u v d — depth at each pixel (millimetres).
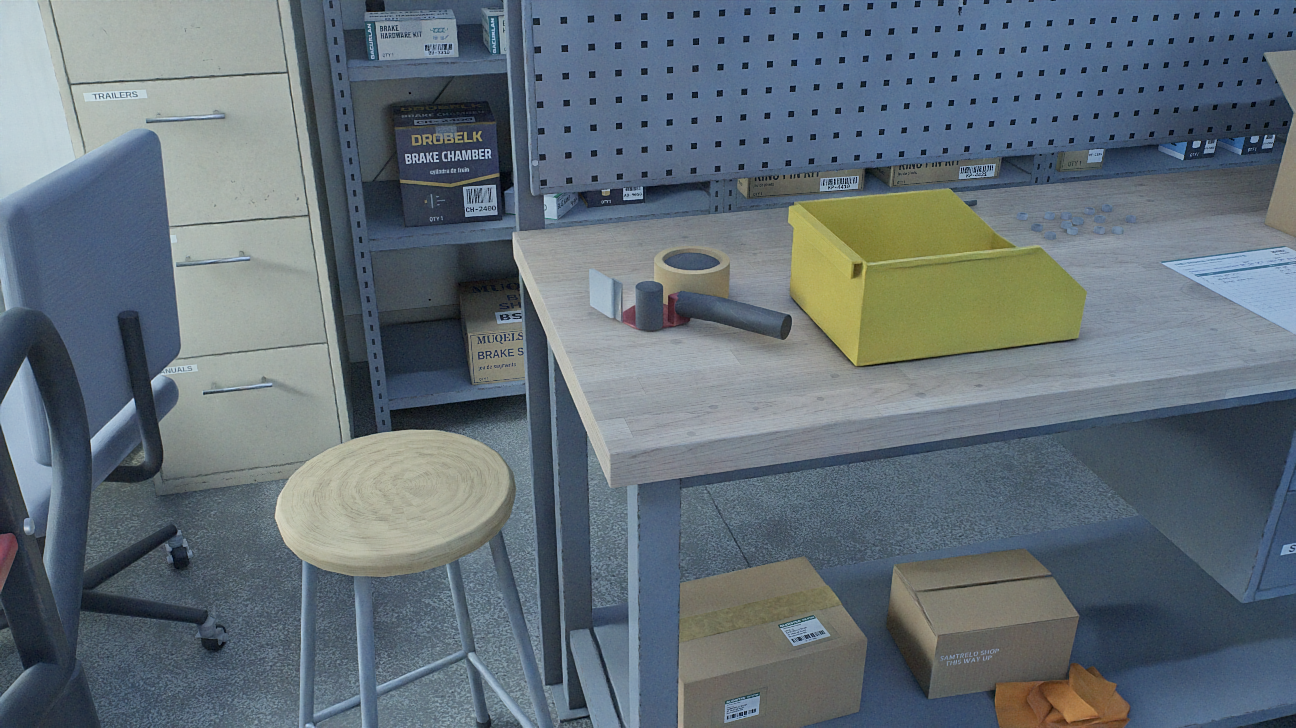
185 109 2272
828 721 1742
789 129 1683
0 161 2772
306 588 1583
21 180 2804
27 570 641
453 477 1504
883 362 1273
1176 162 3166
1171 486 1659
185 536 2492
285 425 2639
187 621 2110
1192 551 1631
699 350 1310
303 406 2629
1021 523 2541
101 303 1772
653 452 1118
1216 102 1860
